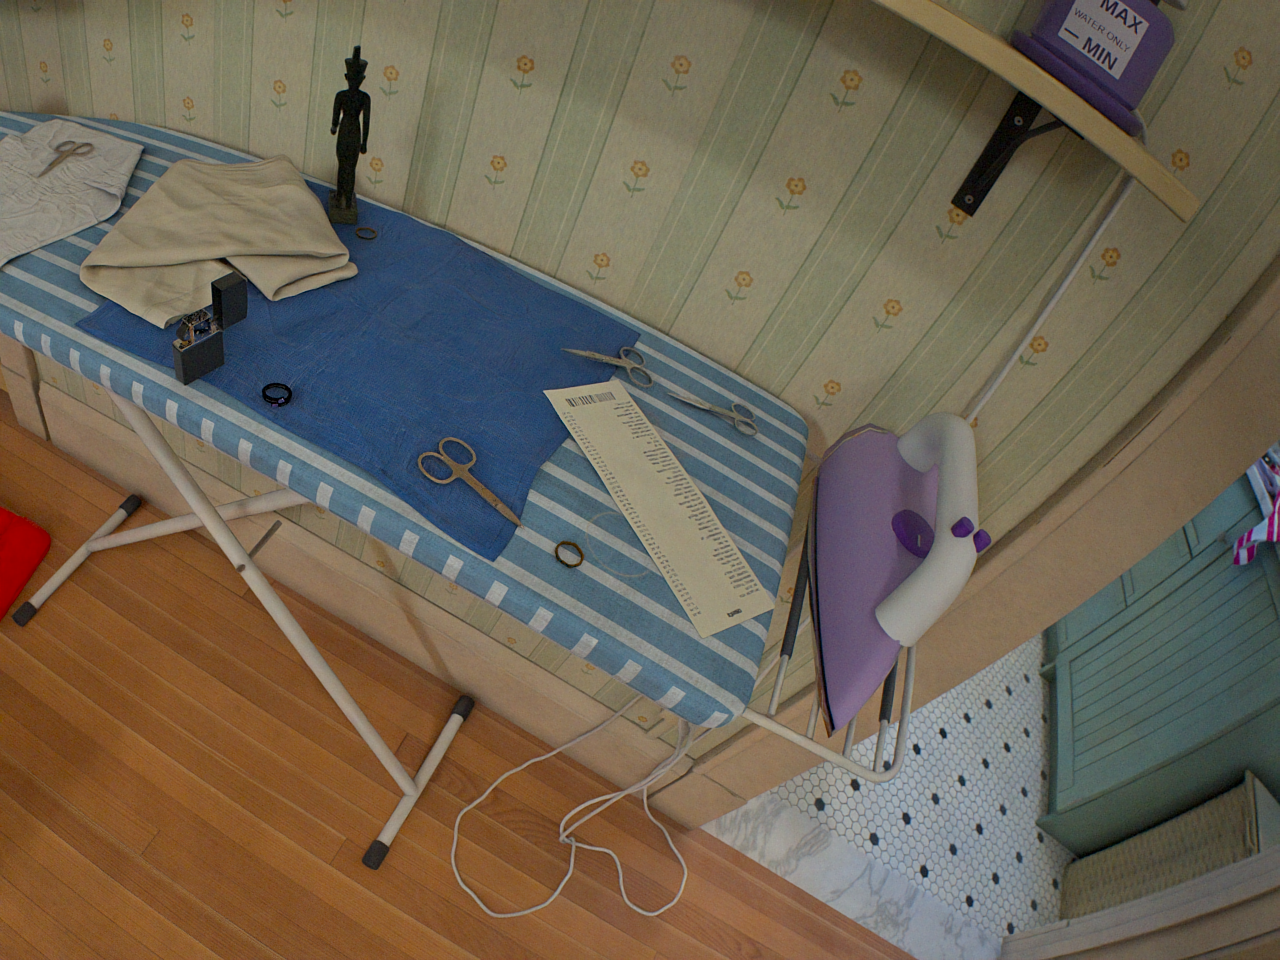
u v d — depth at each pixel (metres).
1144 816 1.009
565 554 0.479
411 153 0.680
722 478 0.532
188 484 0.910
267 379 0.544
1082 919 0.923
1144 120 0.255
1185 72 0.207
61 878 1.142
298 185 0.634
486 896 1.176
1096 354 0.392
